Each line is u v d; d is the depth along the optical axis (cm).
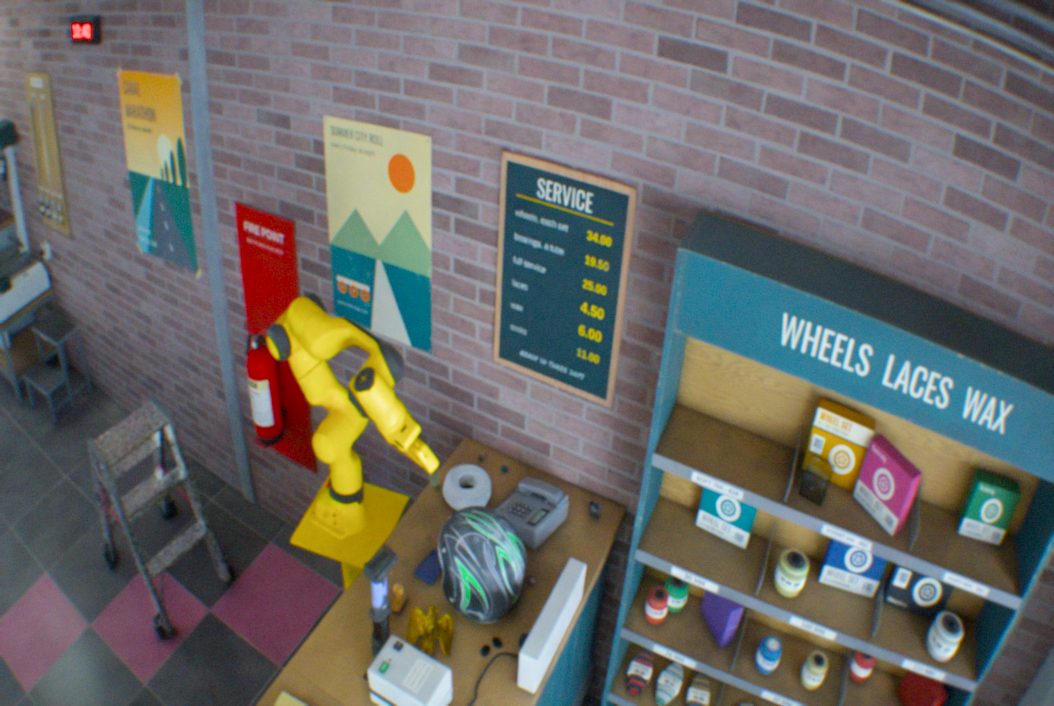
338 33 236.4
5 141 373.7
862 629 202.4
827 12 163.9
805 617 206.5
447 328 264.6
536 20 203.0
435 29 218.9
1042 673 194.1
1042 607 189.7
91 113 328.2
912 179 169.2
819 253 187.6
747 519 223.6
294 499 358.1
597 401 243.2
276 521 369.9
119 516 283.6
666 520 236.7
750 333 180.7
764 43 175.4
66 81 331.6
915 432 192.6
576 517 251.7
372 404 186.8
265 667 300.9
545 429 261.0
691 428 219.3
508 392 262.4
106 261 372.0
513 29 207.5
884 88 164.1
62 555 326.1
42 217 401.8
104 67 309.0
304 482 347.7
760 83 180.4
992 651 177.9
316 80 249.0
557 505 242.9
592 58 200.0
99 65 310.2
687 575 220.1
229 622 316.3
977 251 166.5
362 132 247.5
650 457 210.2
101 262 376.1
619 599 277.2
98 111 324.3
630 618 246.6
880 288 175.7
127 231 348.0
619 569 271.0
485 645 207.6
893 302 170.4
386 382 190.2
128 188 333.3
